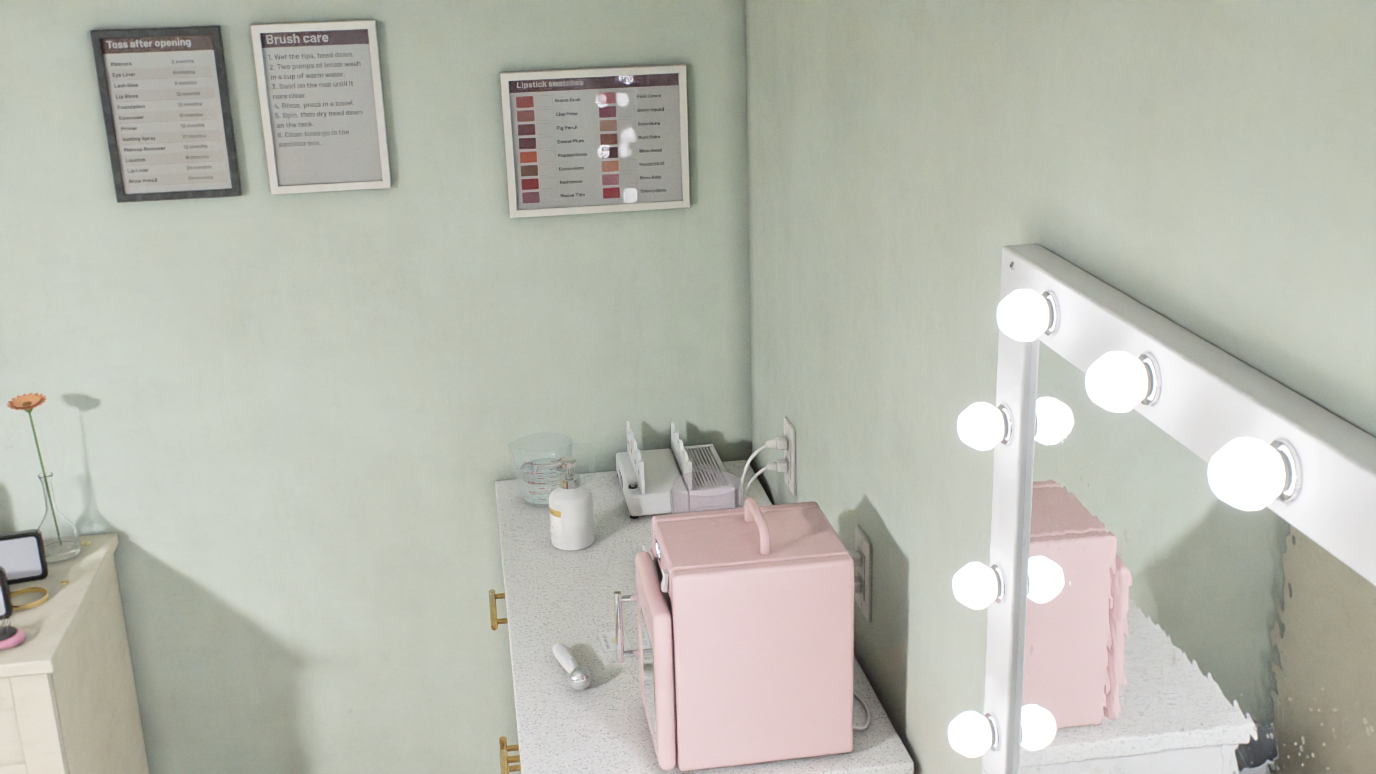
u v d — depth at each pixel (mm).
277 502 2716
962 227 1535
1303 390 925
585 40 2547
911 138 1684
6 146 2453
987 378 1494
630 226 2661
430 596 2822
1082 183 1230
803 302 2298
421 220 2598
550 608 2257
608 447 2786
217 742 2846
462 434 2732
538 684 2041
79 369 2585
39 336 2557
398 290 2630
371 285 2620
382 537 2770
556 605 2266
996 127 1416
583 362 2726
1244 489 869
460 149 2571
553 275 2666
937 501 1692
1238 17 968
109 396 2608
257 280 2586
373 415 2694
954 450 1617
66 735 2324
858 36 1872
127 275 2548
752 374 2773
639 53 2569
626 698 1999
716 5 2564
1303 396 926
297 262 2587
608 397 2755
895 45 1718
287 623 2793
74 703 2380
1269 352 961
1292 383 937
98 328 2568
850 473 2086
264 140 2515
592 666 2084
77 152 2473
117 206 2510
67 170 2480
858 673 2045
